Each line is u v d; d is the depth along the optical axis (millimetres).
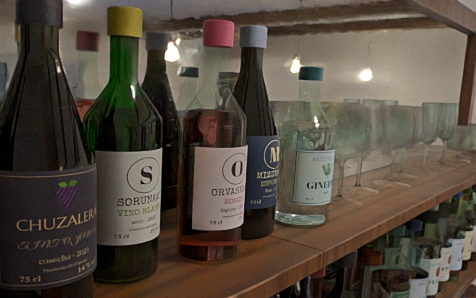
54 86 333
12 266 325
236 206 493
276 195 601
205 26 478
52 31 334
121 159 414
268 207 585
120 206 421
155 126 431
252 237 579
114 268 430
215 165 472
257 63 573
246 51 571
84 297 358
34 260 326
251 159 561
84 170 343
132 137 414
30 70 327
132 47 425
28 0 321
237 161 483
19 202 318
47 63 332
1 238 324
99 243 427
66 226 334
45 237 326
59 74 338
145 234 438
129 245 430
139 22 425
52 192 324
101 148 413
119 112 412
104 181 417
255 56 571
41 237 325
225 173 477
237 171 486
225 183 479
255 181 567
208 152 470
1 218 321
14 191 317
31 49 328
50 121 327
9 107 326
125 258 431
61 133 331
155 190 443
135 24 421
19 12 324
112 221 422
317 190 630
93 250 365
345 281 741
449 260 1161
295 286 799
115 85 424
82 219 345
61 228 332
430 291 1074
